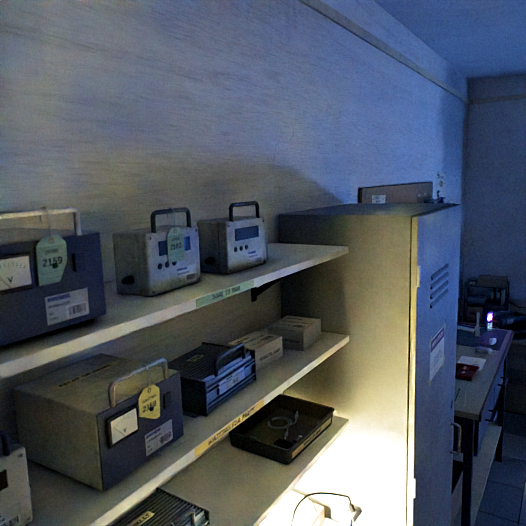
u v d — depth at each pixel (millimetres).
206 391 978
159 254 880
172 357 1216
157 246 875
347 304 1488
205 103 1267
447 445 1879
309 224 1516
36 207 885
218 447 1373
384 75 2399
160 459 841
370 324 1457
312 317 1560
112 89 1013
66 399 777
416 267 1361
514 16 2511
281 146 1604
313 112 1783
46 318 645
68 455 774
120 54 1025
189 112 1217
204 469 1270
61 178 925
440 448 1770
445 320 1717
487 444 3006
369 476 1535
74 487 771
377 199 2359
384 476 1507
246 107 1423
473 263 4425
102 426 733
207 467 1279
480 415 2057
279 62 1564
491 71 3863
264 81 1496
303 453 1329
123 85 1037
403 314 1398
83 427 742
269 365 1250
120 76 1029
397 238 1375
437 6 2323
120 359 947
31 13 856
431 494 1685
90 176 980
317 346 1379
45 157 894
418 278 1359
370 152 2297
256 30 1444
